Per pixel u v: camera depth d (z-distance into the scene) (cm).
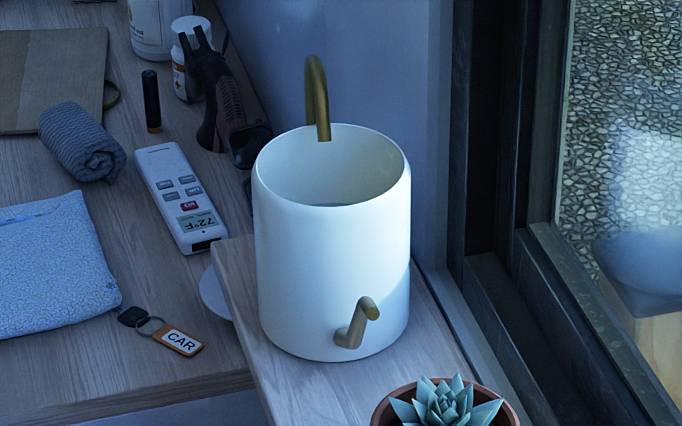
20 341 140.3
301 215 103.1
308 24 141.6
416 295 115.5
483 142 108.4
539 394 102.1
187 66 162.2
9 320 139.9
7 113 168.2
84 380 136.1
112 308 142.4
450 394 92.8
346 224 103.1
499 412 95.4
